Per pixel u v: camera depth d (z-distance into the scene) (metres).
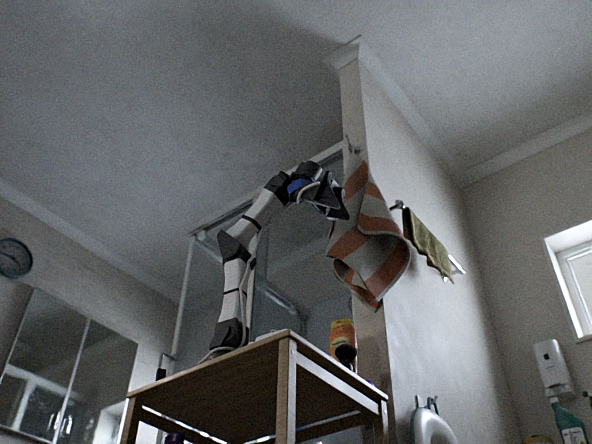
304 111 2.800
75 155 3.028
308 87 2.696
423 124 2.841
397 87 2.682
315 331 3.188
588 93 2.707
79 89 2.716
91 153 3.016
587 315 2.456
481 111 2.791
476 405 1.969
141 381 3.451
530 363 2.354
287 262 3.650
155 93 2.729
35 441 2.790
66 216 3.387
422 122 2.833
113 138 2.938
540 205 2.733
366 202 1.864
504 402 2.234
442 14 2.417
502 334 2.499
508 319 2.519
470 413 1.894
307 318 3.281
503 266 2.678
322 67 2.614
